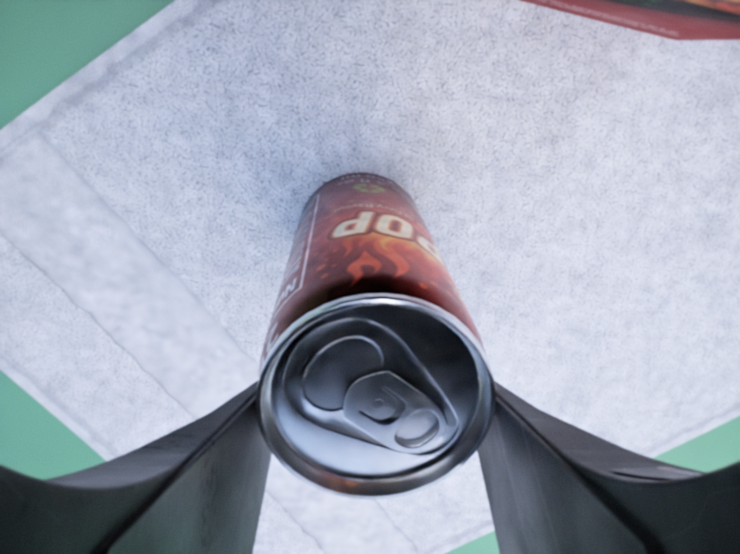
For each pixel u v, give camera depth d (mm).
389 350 121
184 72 206
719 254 245
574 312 253
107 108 210
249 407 121
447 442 131
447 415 128
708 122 222
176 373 256
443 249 238
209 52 204
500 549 127
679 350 263
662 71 214
